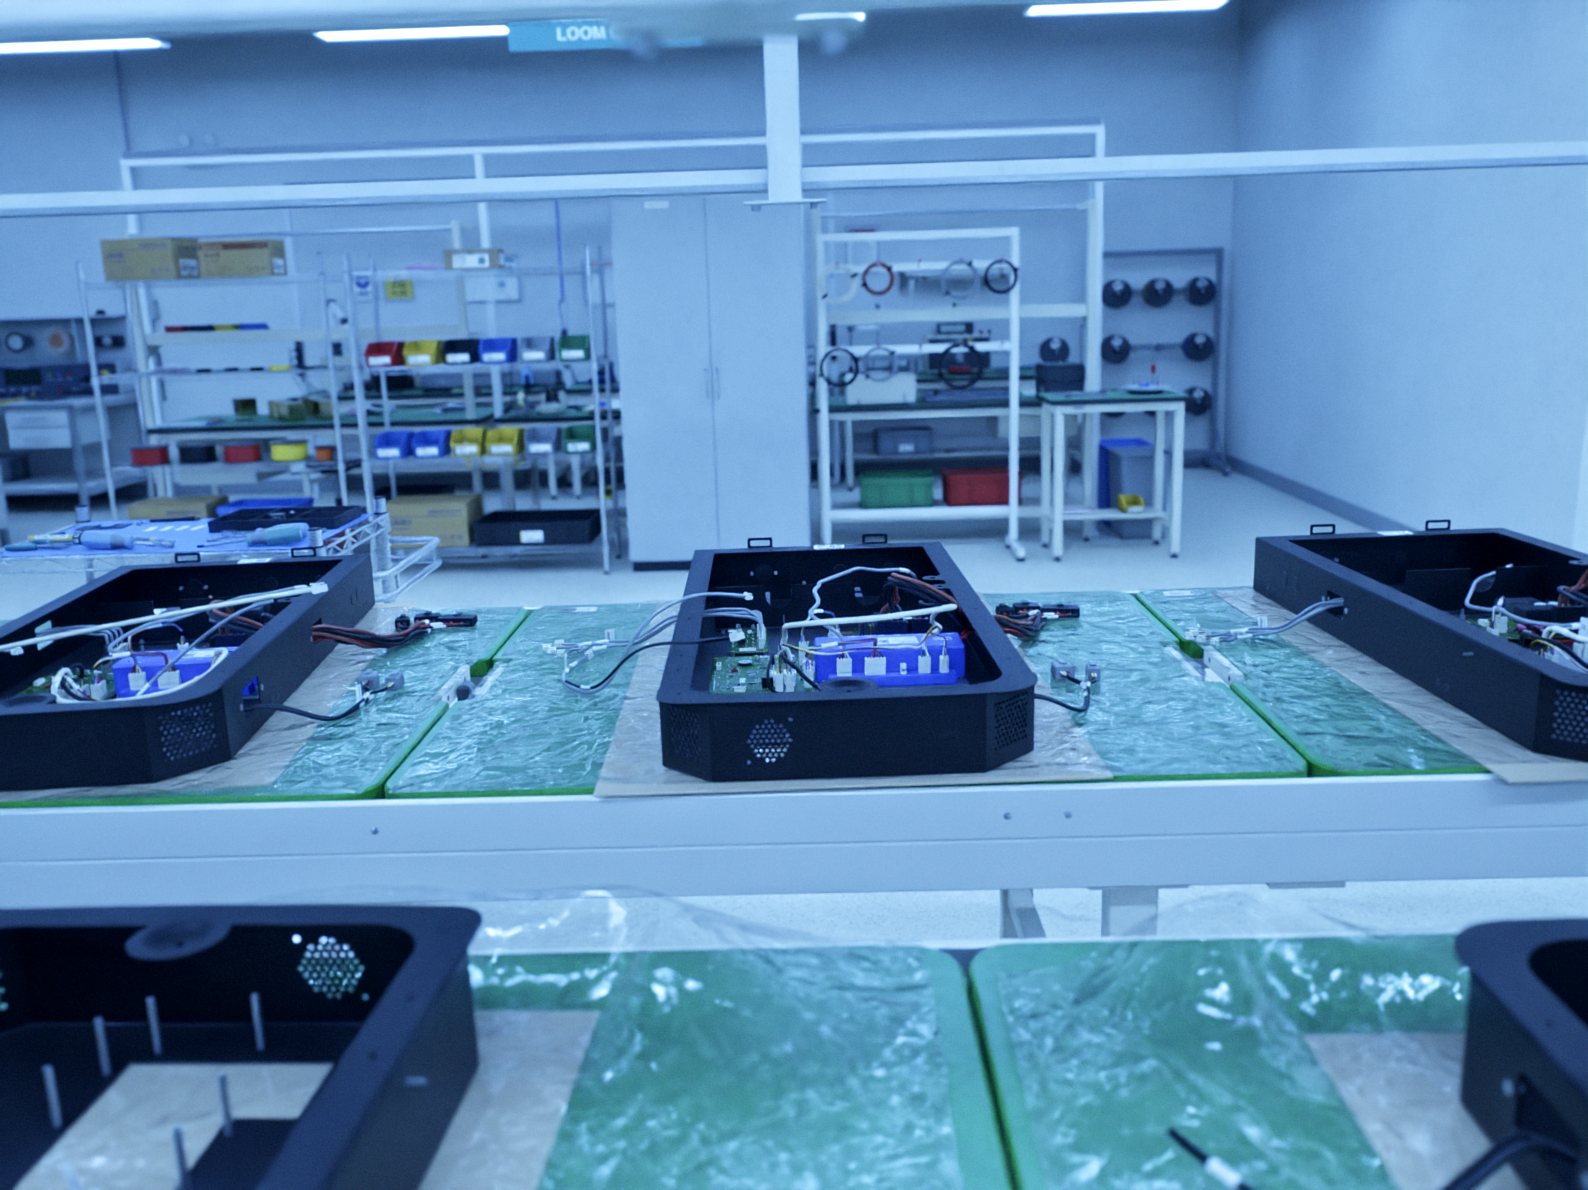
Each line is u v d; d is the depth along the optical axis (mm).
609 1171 886
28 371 9438
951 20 9229
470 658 2162
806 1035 1040
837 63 9302
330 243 9623
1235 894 3034
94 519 9030
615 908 3064
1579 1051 805
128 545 2648
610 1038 1044
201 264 6522
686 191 1657
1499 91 5788
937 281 9613
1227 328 9651
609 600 6150
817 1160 890
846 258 9576
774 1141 912
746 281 6397
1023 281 9603
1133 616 2294
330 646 2205
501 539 6732
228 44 9338
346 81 9379
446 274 9657
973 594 2036
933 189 9475
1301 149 8117
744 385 6505
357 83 9381
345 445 9940
